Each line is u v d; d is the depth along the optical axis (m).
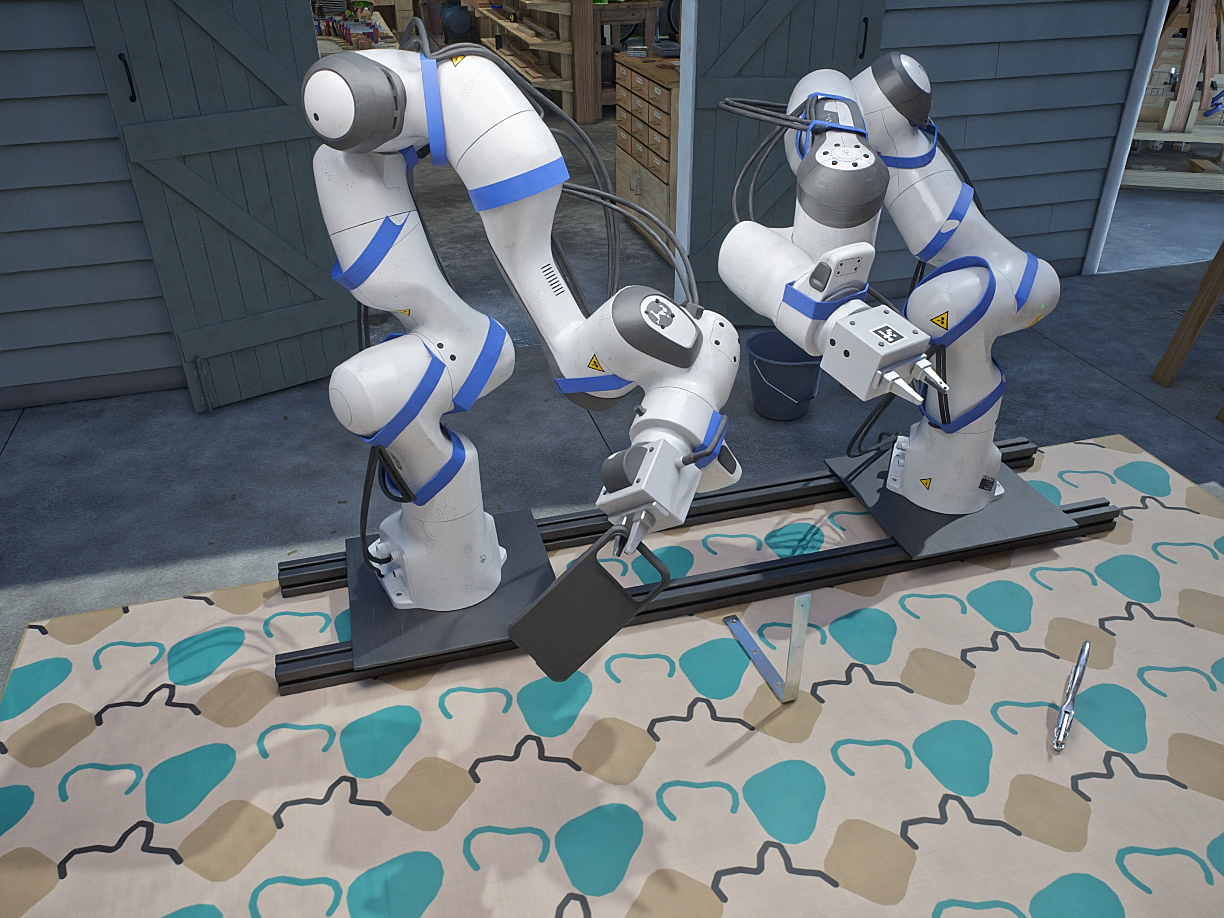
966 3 4.027
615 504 0.971
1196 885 0.996
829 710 1.211
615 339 1.003
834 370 1.010
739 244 1.084
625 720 1.200
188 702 1.234
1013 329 1.379
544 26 8.288
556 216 5.895
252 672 1.280
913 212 1.391
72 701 1.237
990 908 0.976
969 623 1.350
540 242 1.082
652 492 0.938
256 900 0.992
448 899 0.990
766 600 1.397
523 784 1.116
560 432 3.574
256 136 3.377
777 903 0.983
